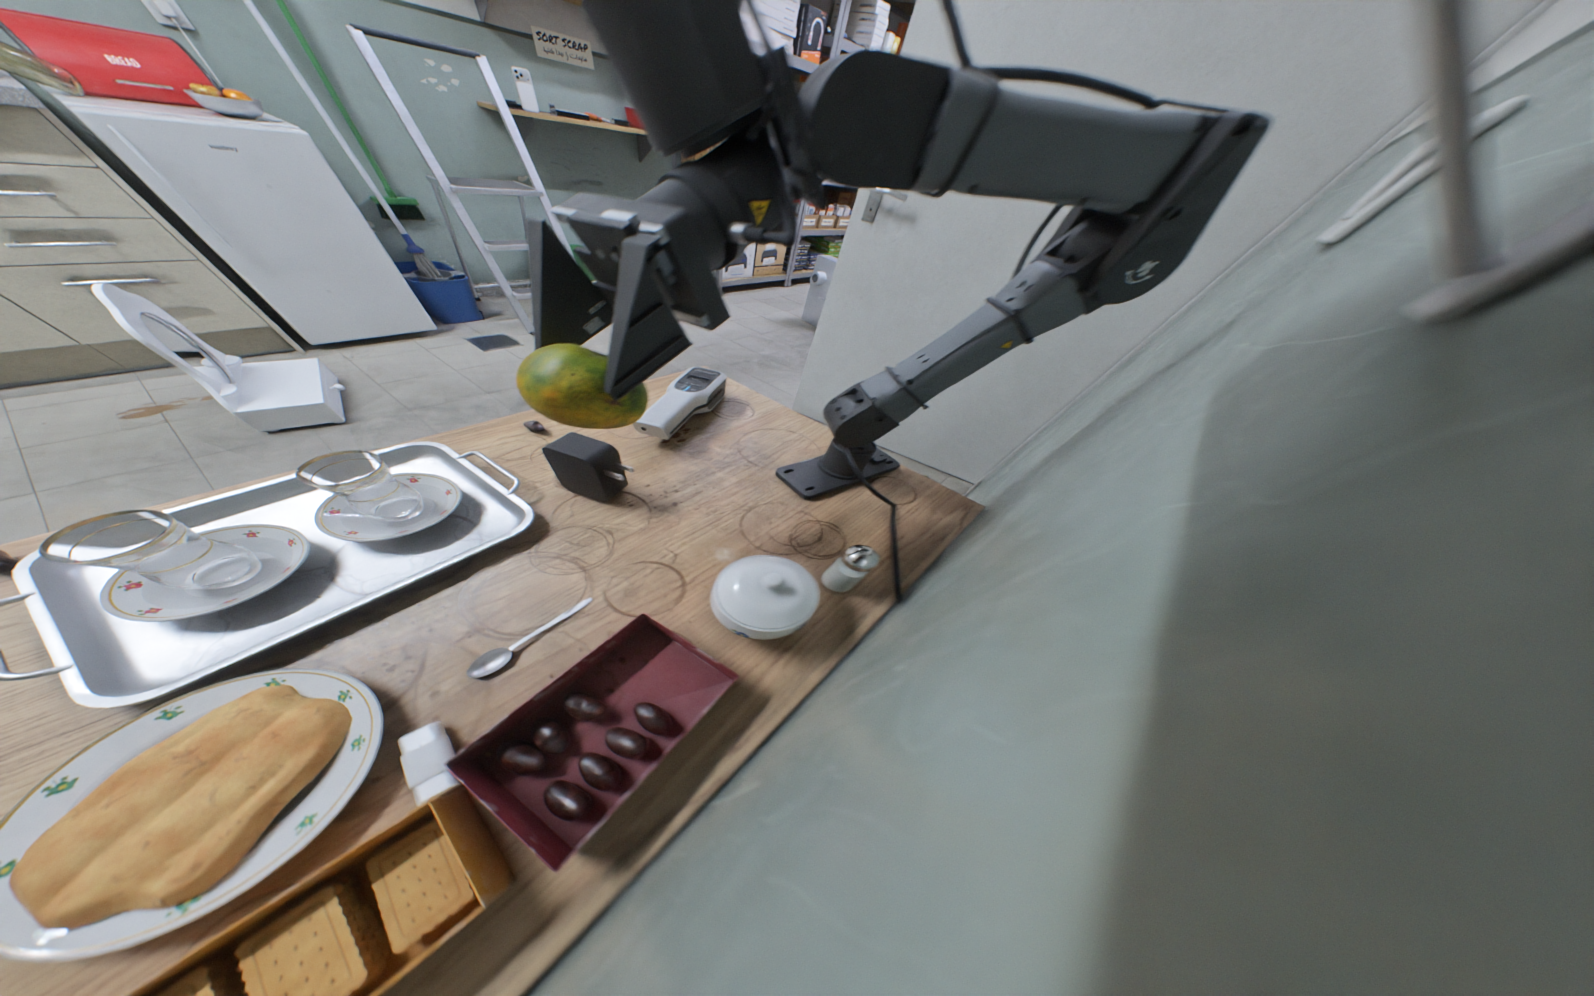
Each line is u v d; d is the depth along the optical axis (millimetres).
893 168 226
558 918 217
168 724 241
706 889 144
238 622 298
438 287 1891
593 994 140
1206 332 387
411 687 285
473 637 317
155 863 193
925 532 486
